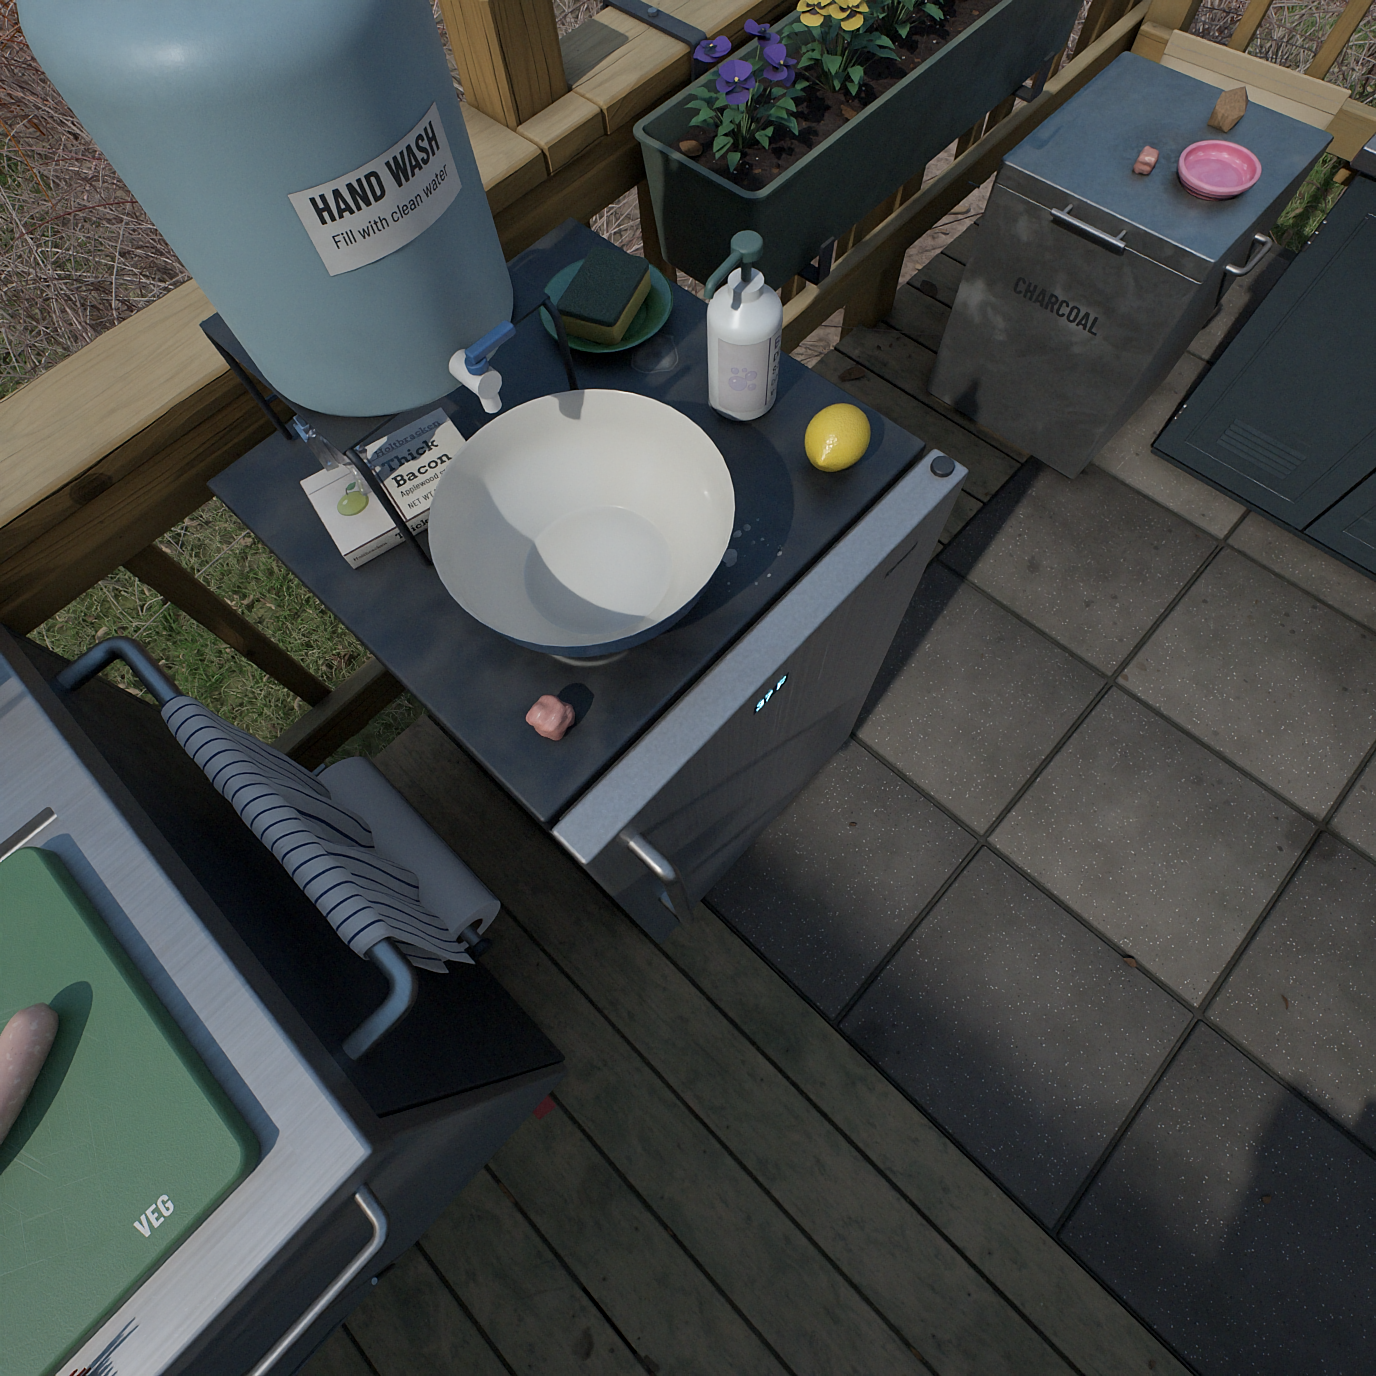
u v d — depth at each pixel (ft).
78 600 7.054
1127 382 4.729
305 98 1.263
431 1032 2.542
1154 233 4.047
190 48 1.176
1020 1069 4.146
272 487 2.441
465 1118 2.354
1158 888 4.471
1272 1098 4.032
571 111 2.850
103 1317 1.464
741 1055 4.244
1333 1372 3.591
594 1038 4.318
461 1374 3.760
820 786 4.818
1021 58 3.589
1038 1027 4.221
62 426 2.371
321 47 1.231
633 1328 3.796
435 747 5.054
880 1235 3.889
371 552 2.281
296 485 2.439
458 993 3.216
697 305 2.654
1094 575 5.296
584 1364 3.751
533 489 2.257
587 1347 3.777
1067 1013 4.240
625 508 2.309
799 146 3.019
